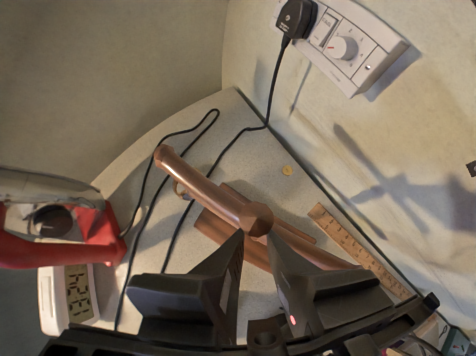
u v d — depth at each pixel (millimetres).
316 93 226
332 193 385
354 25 101
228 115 291
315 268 73
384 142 220
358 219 393
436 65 119
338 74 147
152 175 176
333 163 314
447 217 233
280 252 80
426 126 171
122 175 127
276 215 304
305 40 133
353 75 142
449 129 156
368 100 191
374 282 58
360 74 135
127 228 116
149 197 167
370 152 246
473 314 370
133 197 142
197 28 143
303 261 77
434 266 334
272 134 342
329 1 88
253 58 234
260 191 298
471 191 182
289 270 67
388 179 260
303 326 55
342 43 107
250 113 322
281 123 325
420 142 188
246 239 248
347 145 264
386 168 248
